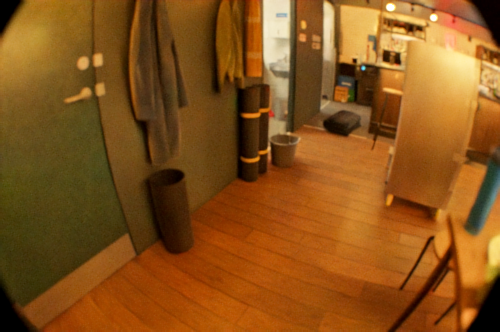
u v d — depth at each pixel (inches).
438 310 34.08
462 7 71.30
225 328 38.85
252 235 63.30
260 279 50.18
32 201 29.35
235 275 51.27
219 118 72.79
